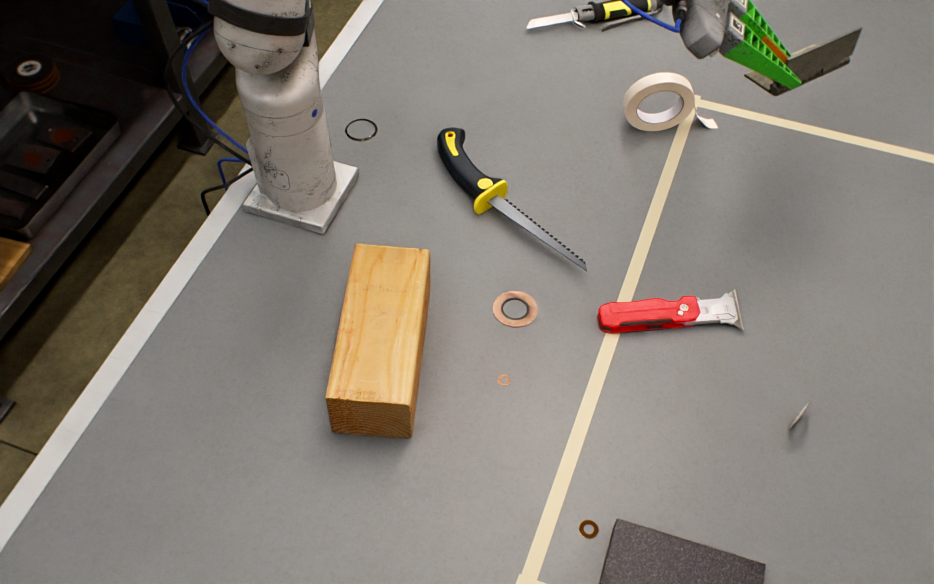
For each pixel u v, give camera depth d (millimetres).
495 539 918
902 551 917
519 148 1240
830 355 1052
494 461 968
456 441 981
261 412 997
